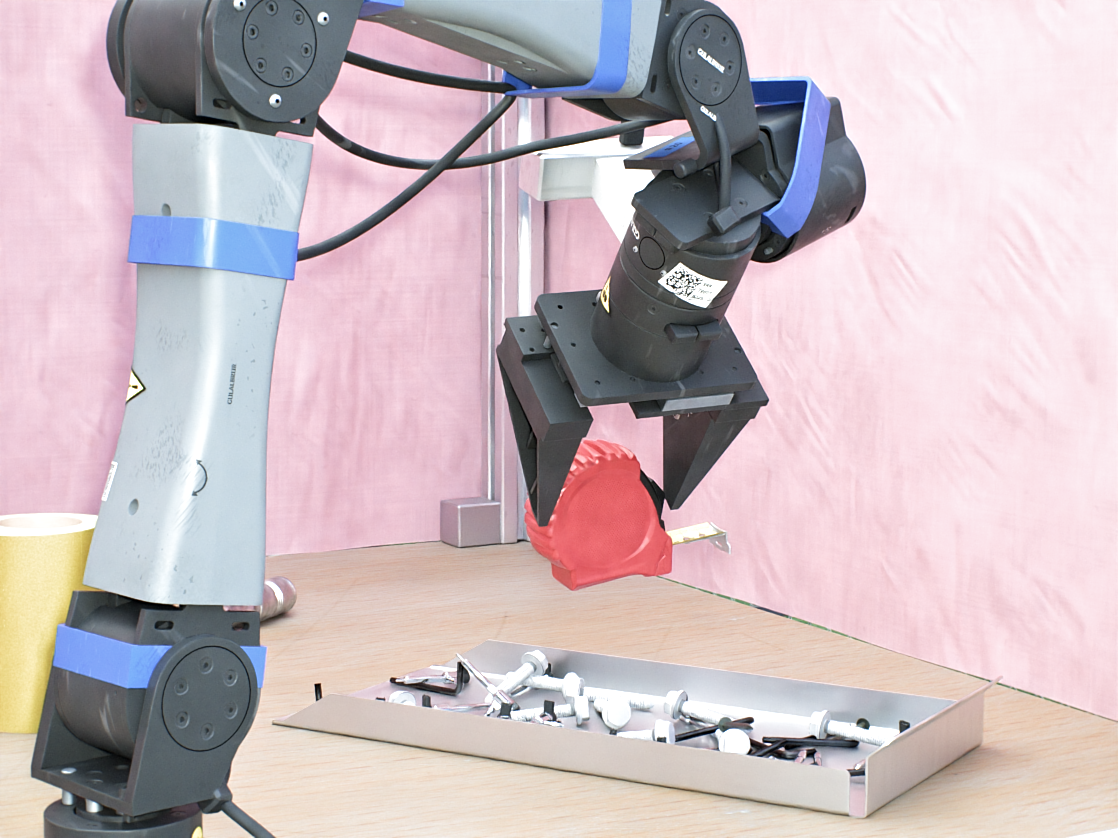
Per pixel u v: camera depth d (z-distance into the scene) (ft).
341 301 6.289
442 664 4.972
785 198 3.758
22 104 5.820
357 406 6.350
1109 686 4.522
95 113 5.909
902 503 5.064
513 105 6.319
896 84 5.007
